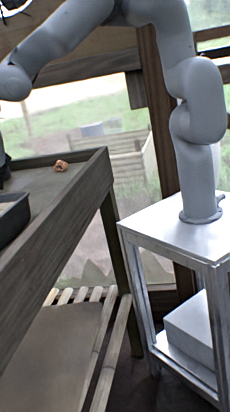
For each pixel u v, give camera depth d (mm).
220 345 937
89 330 1180
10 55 858
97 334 1170
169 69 883
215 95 837
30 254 630
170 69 879
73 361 1055
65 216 795
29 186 1066
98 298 1357
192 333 1160
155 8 797
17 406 947
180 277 1510
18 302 579
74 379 999
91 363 1065
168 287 1564
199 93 825
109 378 1004
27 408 937
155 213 1137
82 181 924
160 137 1289
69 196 829
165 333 1327
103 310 1278
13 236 727
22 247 607
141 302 1208
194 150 962
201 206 1006
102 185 1092
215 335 939
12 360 1115
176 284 1527
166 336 1280
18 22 1233
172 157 1311
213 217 1013
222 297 880
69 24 792
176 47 855
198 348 1147
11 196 799
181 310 1269
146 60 1196
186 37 852
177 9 809
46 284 683
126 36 1192
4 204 788
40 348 1139
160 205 1188
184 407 1209
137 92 1289
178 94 882
